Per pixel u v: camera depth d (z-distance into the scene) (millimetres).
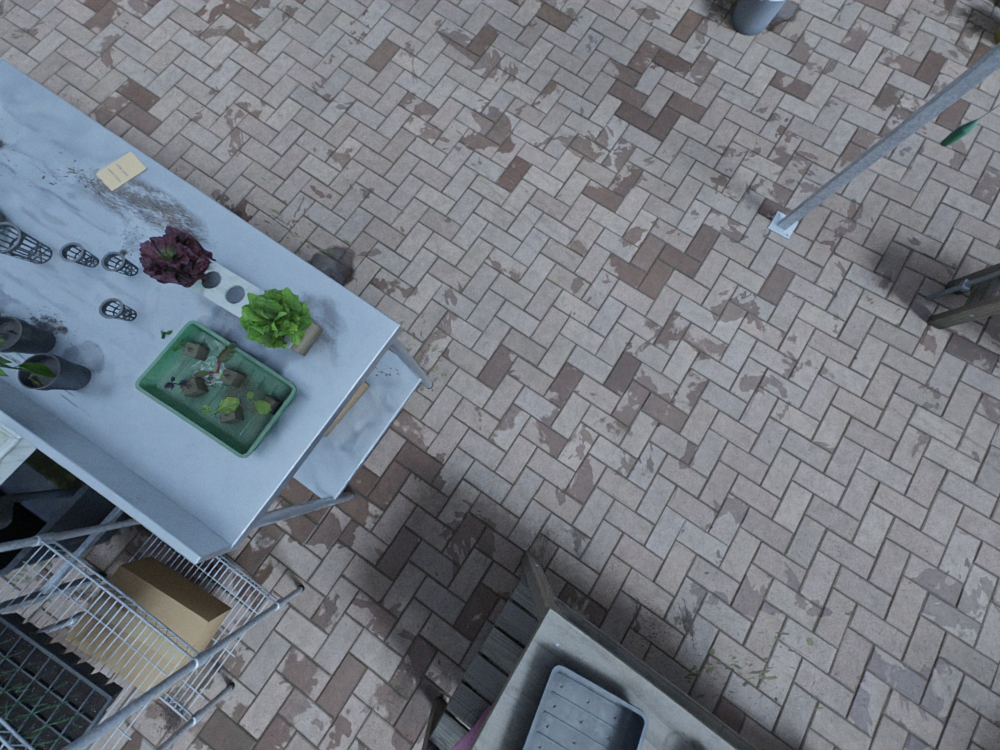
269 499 966
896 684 1650
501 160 2157
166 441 990
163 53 2272
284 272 1089
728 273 2025
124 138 2158
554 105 2235
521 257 2035
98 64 2249
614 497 1791
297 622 1672
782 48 2317
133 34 2293
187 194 1136
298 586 1701
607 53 2308
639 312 1979
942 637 1689
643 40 2331
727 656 1659
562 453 1829
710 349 1940
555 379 1902
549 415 1865
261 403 921
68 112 1184
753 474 1815
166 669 1354
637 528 1762
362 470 1805
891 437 1858
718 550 1745
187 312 1062
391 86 2251
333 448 1588
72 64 2247
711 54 2309
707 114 2226
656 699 925
